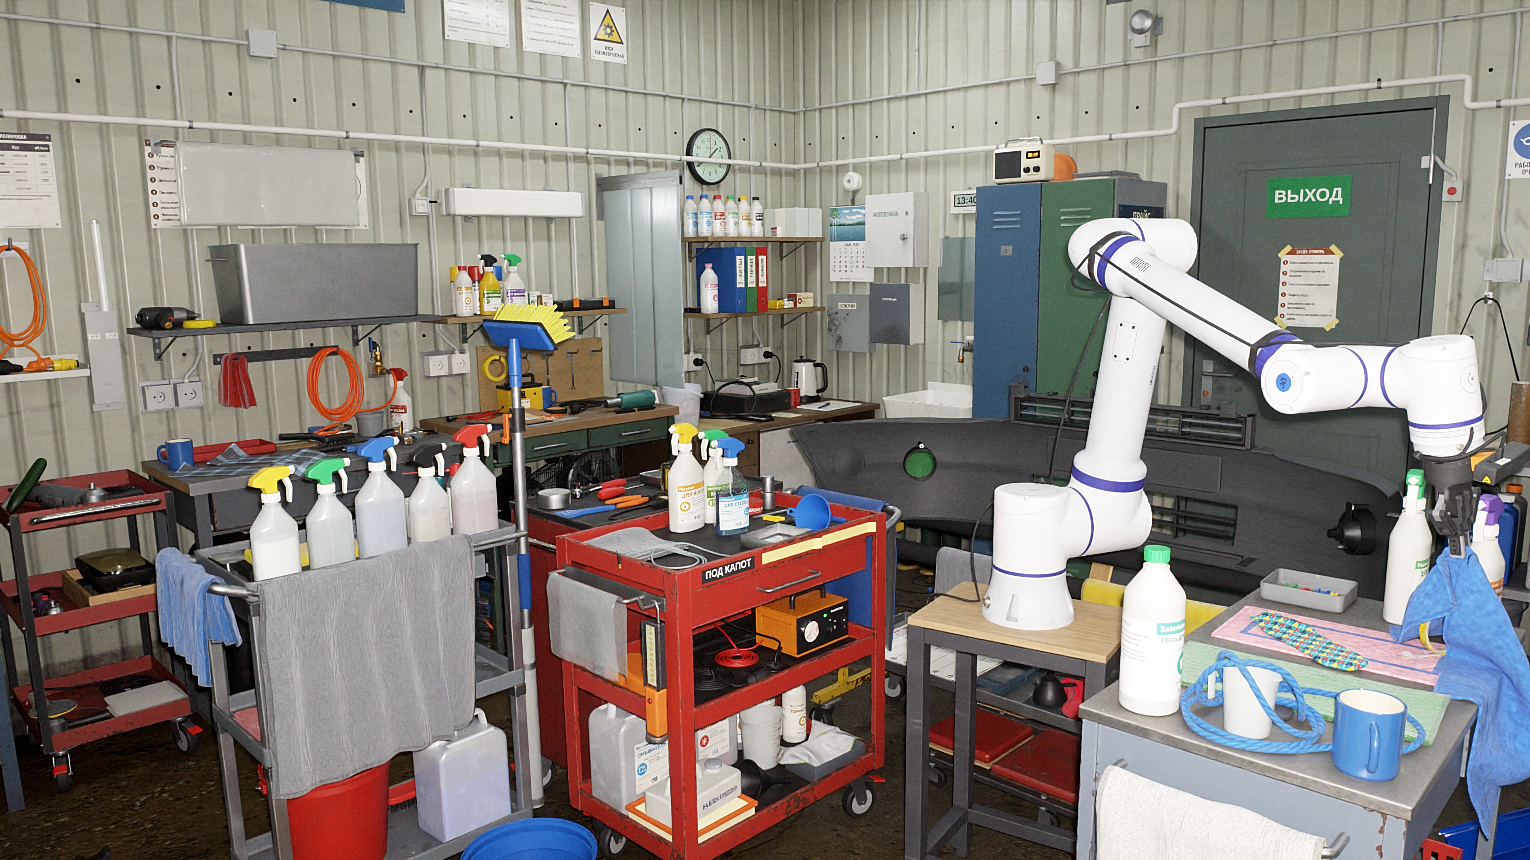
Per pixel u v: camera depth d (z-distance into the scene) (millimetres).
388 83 3980
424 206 4093
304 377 3877
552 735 2844
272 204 3627
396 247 3751
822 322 5639
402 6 3978
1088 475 2235
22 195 3173
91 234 3295
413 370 4198
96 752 3217
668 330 5121
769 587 2408
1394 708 1308
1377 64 3615
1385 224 3669
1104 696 1552
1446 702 1471
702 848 2311
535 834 2327
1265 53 3882
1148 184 4084
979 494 3183
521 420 2462
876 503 2775
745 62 5294
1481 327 3496
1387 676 1598
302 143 3775
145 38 3370
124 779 3041
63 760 2937
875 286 5195
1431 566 3461
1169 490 2790
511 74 4331
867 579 2799
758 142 5420
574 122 4603
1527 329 3410
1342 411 3853
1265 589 1961
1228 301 1754
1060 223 4054
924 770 2331
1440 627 1726
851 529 2568
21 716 3323
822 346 5663
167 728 3384
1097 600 2537
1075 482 2275
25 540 3281
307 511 3411
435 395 4267
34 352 3190
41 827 2770
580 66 4593
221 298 3541
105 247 3357
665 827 2369
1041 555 2182
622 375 4948
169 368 3542
